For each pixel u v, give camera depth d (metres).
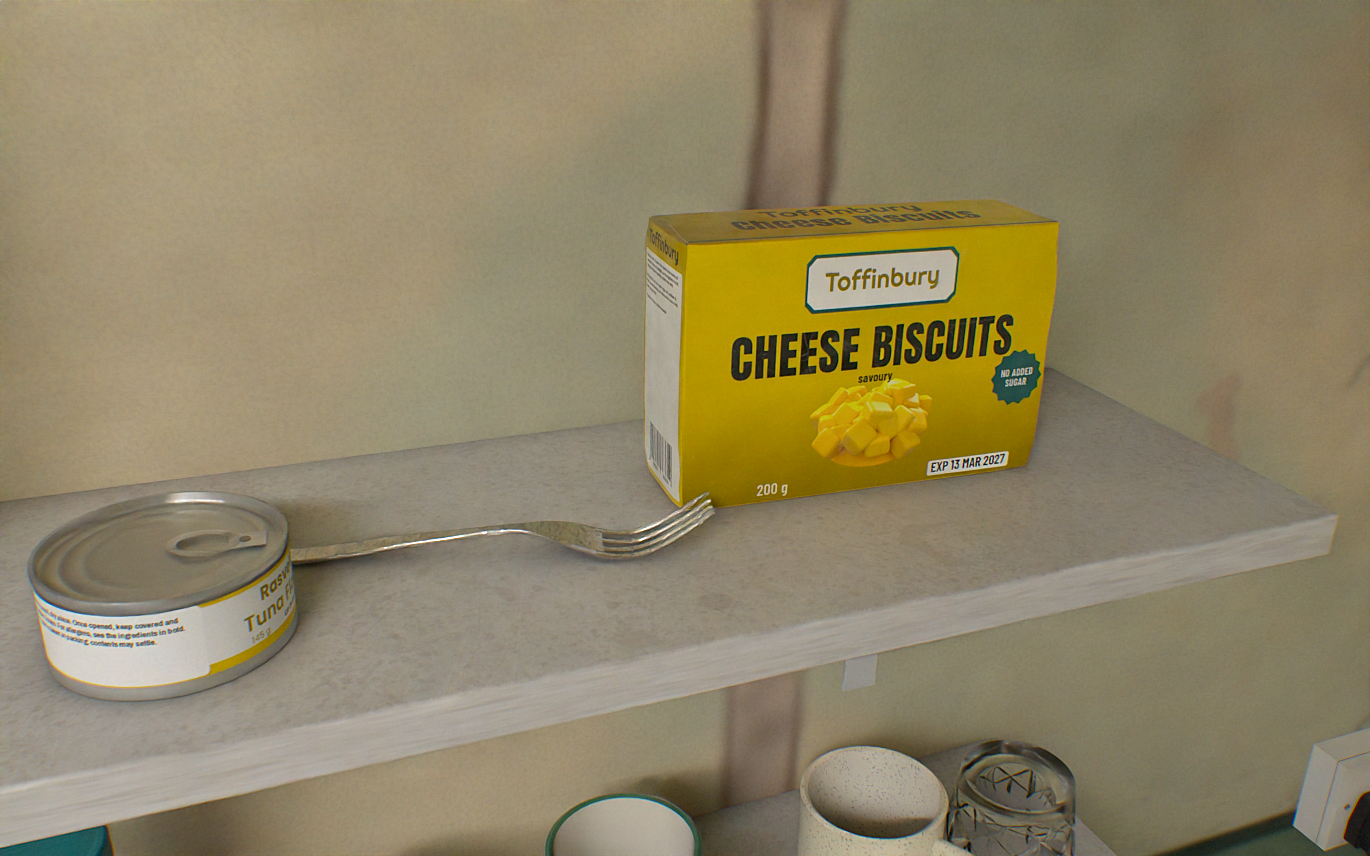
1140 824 0.961
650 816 0.643
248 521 0.451
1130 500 0.570
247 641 0.415
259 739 0.388
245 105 0.519
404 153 0.552
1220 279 0.780
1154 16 0.686
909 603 0.477
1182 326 0.782
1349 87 0.764
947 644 0.804
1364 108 0.775
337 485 0.561
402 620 0.454
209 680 0.409
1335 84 0.758
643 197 0.605
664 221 0.537
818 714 0.781
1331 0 0.733
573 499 0.554
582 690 0.430
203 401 0.557
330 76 0.528
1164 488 0.584
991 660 0.826
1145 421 0.666
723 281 0.508
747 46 0.598
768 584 0.487
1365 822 1.003
